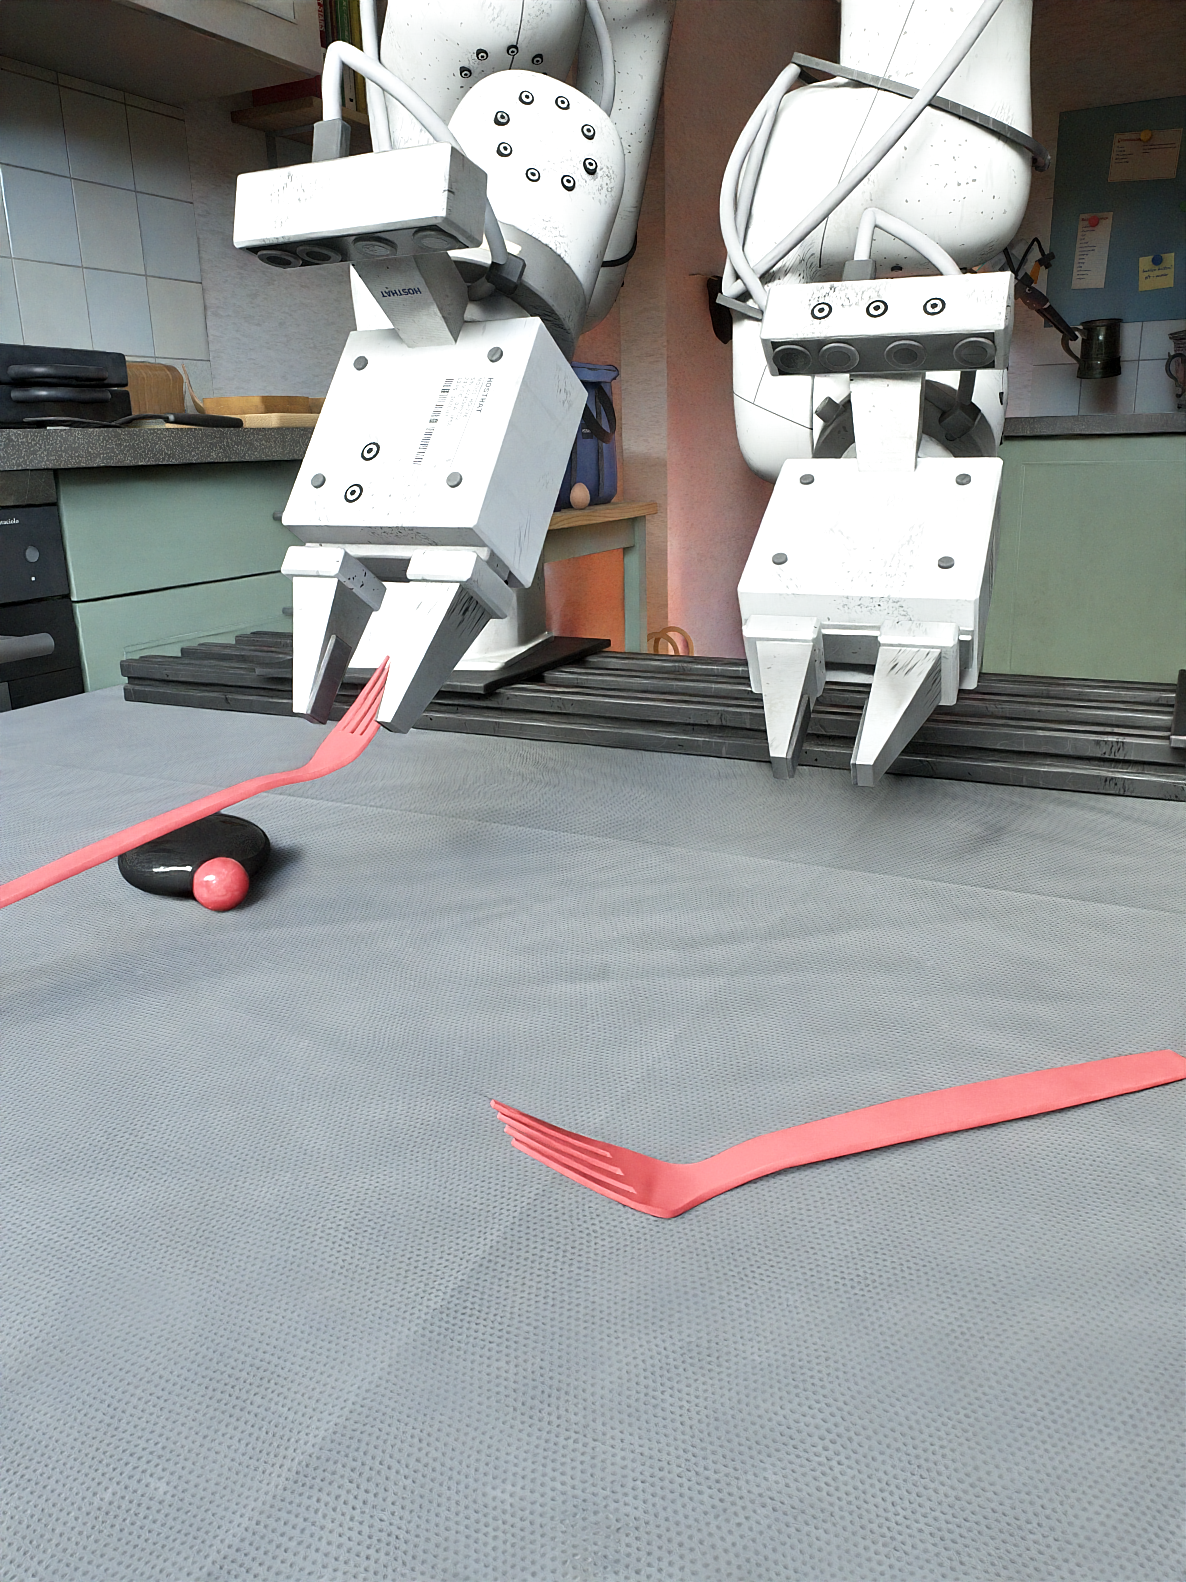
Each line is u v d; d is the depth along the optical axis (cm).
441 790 63.5
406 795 62.7
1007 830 54.8
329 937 44.8
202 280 215.4
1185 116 280.0
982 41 48.4
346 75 217.3
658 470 364.1
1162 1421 22.1
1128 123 285.5
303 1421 22.6
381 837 56.1
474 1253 27.1
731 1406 22.7
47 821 59.9
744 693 72.9
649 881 49.7
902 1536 19.9
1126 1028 36.5
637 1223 28.0
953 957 41.7
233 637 151.7
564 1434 22.1
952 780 62.9
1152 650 260.7
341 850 54.5
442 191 38.0
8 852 55.4
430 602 42.7
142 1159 31.1
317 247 41.2
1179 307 290.2
